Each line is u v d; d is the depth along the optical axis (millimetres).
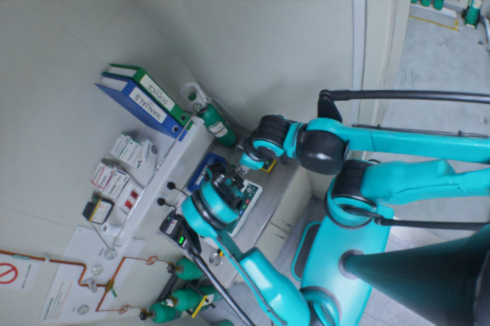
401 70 2035
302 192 1496
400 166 362
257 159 510
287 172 1126
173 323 1502
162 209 1203
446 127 1654
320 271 602
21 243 601
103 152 802
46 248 699
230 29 592
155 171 731
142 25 709
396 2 363
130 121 851
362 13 340
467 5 1726
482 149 208
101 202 751
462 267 55
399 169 361
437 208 1473
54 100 576
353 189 455
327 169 376
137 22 688
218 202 427
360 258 346
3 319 542
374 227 593
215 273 1053
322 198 1852
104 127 767
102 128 762
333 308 472
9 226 551
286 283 419
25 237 612
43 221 666
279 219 1295
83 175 761
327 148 345
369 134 318
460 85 1710
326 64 532
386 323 1306
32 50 453
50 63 517
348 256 574
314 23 432
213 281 413
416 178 323
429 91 242
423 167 316
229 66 789
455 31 1922
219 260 1071
